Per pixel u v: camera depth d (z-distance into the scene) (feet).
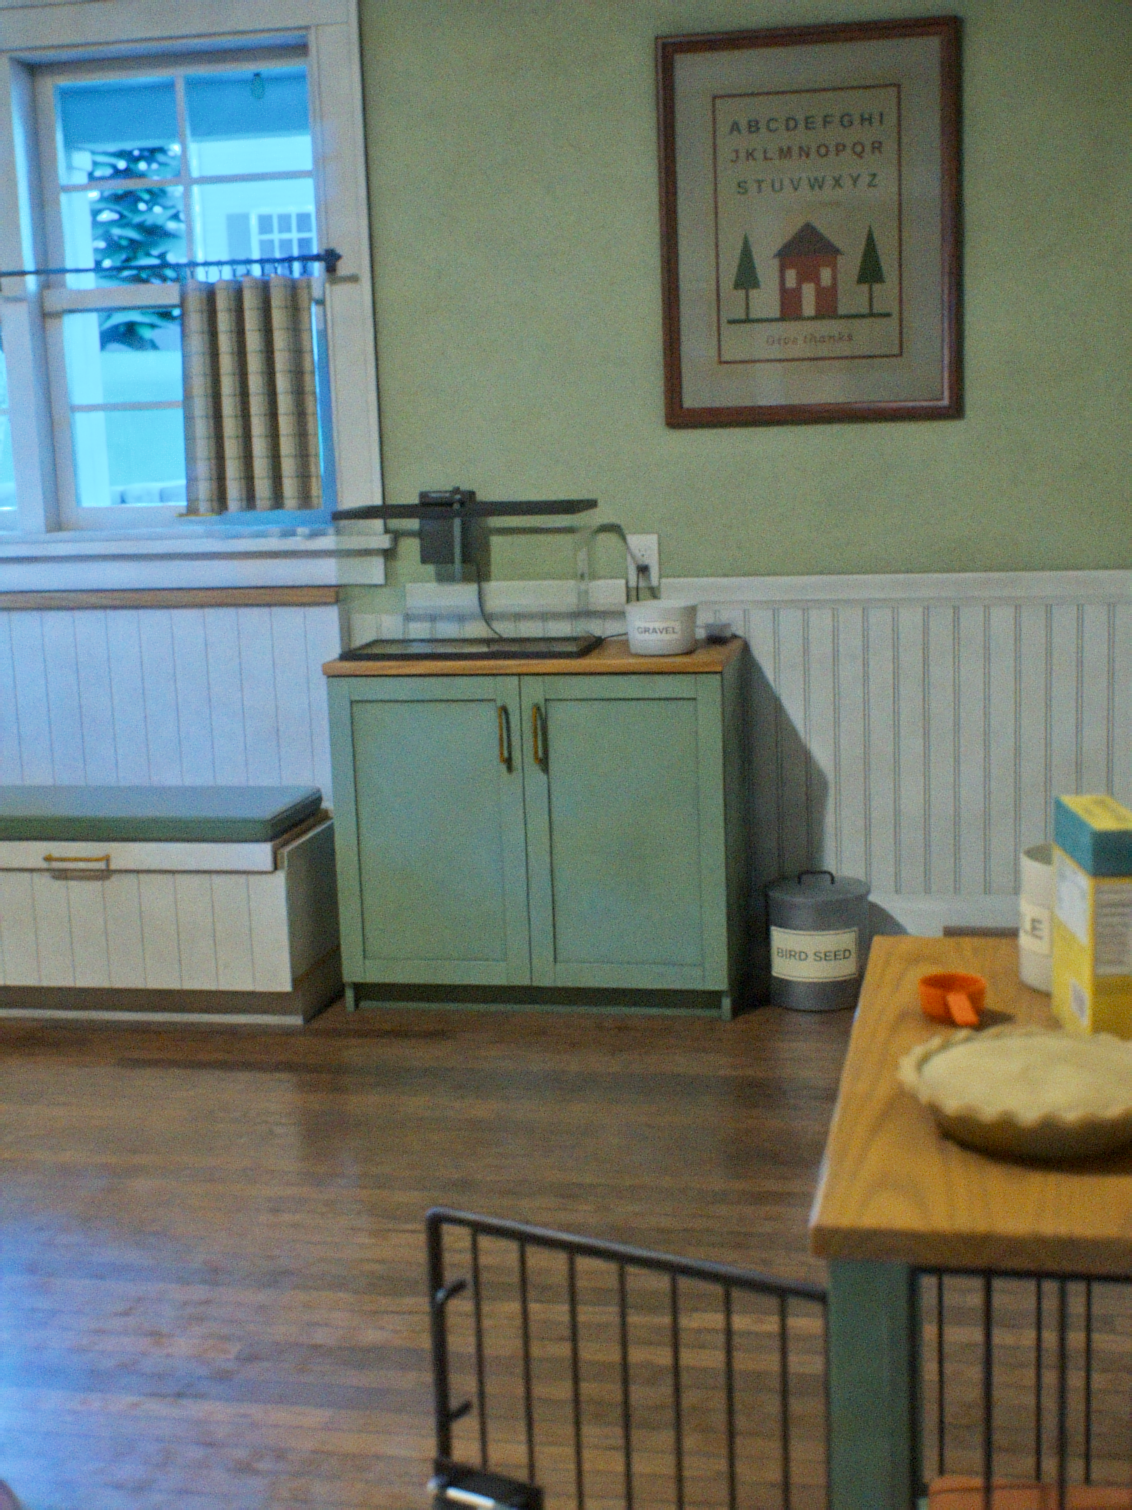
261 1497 8.072
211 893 14.067
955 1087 5.385
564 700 13.835
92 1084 13.182
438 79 14.503
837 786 14.792
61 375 15.704
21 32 14.985
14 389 15.529
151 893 14.153
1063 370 14.007
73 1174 11.615
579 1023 14.106
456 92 14.494
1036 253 13.911
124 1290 10.040
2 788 15.337
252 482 15.021
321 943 14.703
